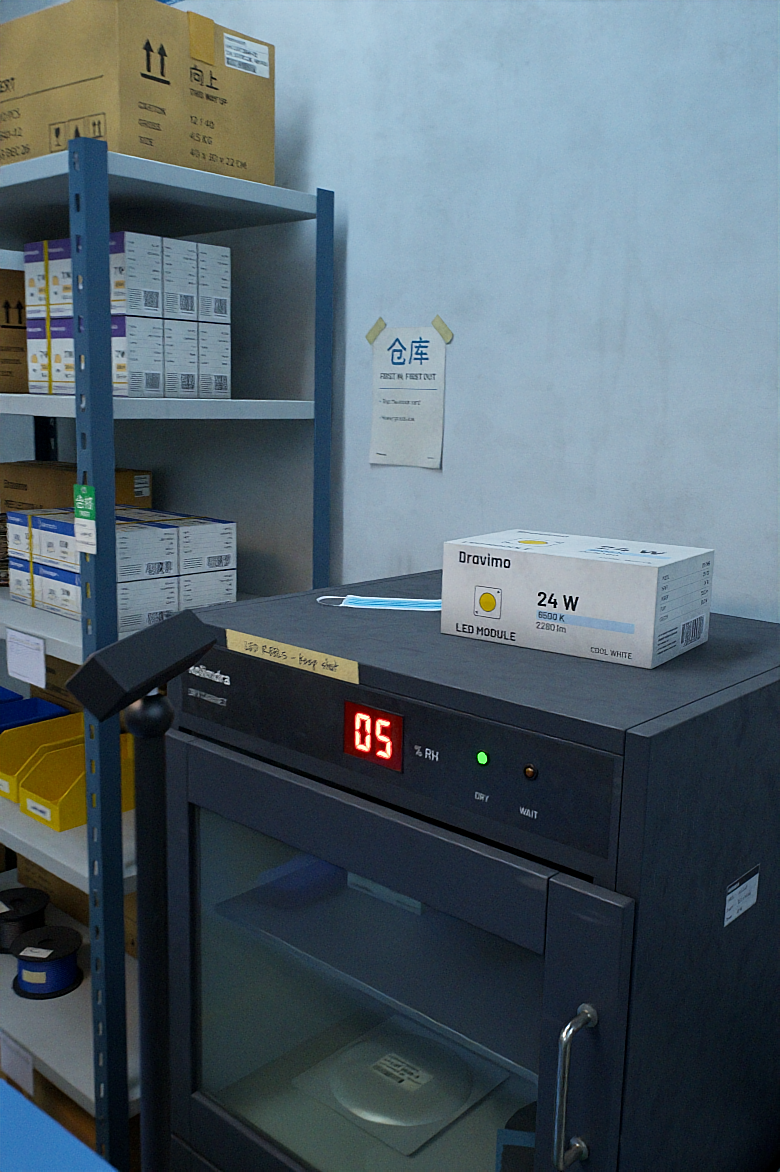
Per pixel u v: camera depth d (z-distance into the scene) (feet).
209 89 5.024
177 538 5.301
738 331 4.219
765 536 4.241
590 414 4.710
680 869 2.933
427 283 5.238
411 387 5.372
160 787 1.997
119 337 5.011
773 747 3.315
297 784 3.513
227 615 4.015
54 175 4.559
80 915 6.993
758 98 4.061
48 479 6.665
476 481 5.177
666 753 2.772
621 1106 2.885
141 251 4.973
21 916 6.583
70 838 5.475
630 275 4.503
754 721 3.175
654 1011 2.935
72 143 4.423
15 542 5.748
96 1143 5.273
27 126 5.052
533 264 4.818
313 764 3.565
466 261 5.065
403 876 3.230
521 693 3.053
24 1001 6.101
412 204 5.244
